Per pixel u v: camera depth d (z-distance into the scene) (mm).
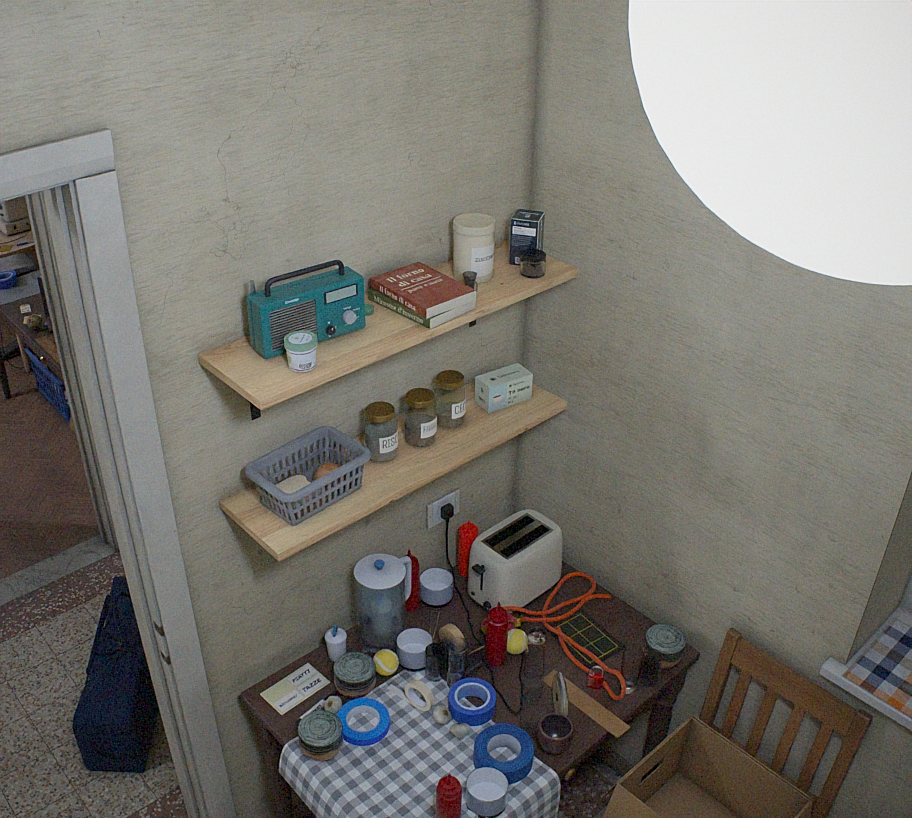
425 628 2582
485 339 2546
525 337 2648
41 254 3319
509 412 2446
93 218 1658
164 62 1645
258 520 2080
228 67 1733
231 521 2191
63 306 3361
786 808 2213
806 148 339
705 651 2516
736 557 2319
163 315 1854
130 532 2064
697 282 2132
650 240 2194
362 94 1962
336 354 1939
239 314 1977
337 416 2289
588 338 2461
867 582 2038
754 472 2188
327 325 1966
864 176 334
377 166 2067
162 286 1827
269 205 1920
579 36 2139
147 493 1975
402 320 2065
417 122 2092
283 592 2407
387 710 2307
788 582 2216
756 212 385
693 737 2395
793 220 372
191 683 2285
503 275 2259
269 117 1836
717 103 358
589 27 2108
